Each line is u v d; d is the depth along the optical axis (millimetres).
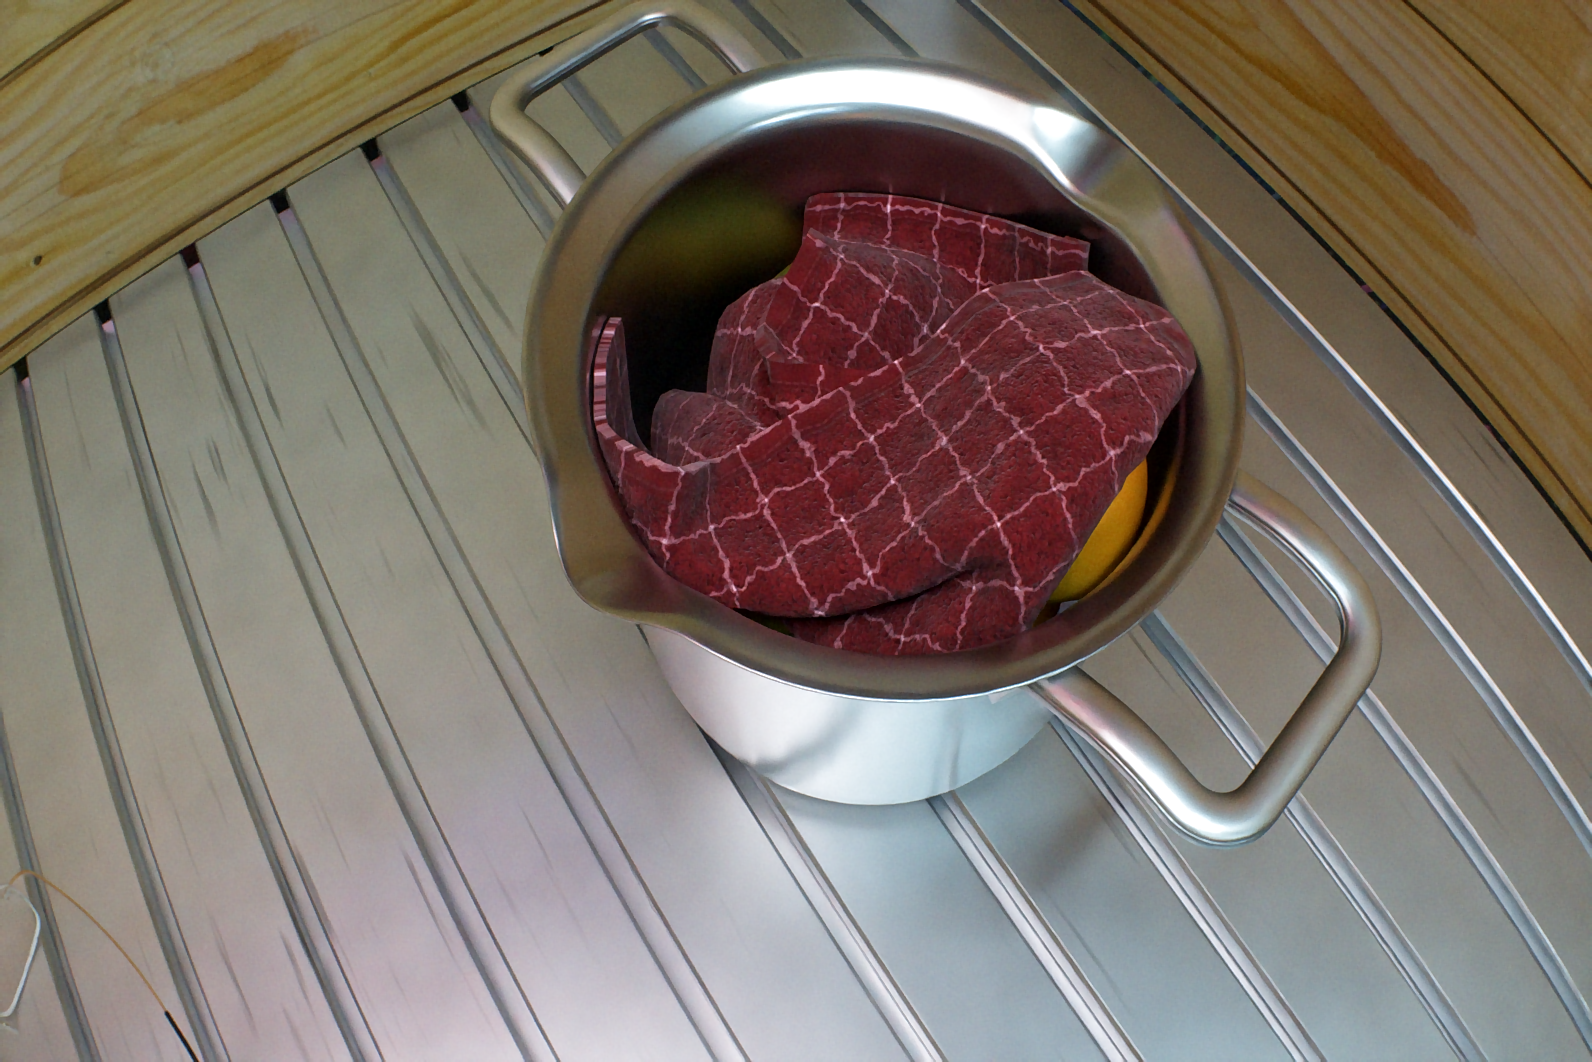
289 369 547
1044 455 352
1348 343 558
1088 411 355
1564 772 442
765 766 429
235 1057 390
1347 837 434
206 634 490
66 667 467
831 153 459
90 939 408
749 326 437
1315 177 579
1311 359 552
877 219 474
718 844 437
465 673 471
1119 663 473
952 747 399
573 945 418
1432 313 544
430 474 517
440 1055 396
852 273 433
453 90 640
